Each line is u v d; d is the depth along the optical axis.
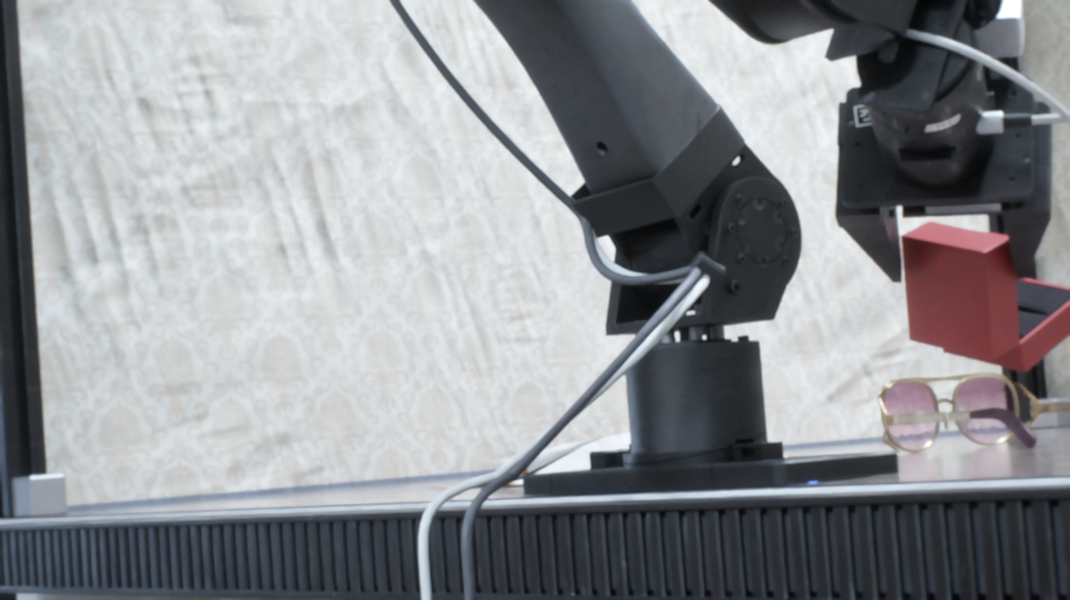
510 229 1.889
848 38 1.184
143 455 1.671
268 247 1.750
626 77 1.044
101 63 1.679
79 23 1.671
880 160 1.269
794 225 1.088
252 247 1.741
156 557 1.349
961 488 0.888
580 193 1.107
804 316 2.080
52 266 1.641
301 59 1.783
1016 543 0.836
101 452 1.651
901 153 1.220
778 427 2.048
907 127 1.195
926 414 1.430
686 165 1.059
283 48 1.774
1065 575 0.819
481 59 1.887
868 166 1.269
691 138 1.063
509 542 1.082
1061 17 2.199
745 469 1.010
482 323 1.863
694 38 2.030
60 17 1.663
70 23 1.667
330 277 1.780
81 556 1.429
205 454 1.701
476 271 1.865
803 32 1.151
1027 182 1.239
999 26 1.266
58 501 1.563
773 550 0.937
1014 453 1.267
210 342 1.712
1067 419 2.191
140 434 1.671
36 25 1.651
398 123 1.832
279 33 1.773
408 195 1.831
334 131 1.795
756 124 2.066
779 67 2.089
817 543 0.917
